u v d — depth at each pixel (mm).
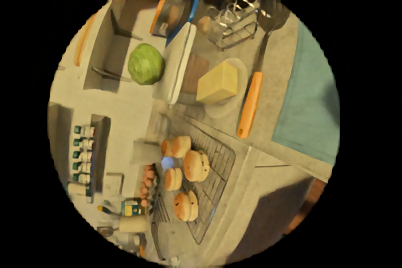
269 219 421
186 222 328
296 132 163
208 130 348
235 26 324
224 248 331
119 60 591
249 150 228
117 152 684
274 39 215
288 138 171
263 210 368
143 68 398
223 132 297
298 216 727
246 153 231
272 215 422
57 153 541
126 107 656
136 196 782
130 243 841
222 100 310
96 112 598
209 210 283
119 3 430
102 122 597
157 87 517
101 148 642
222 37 371
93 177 555
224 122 299
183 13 416
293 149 163
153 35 629
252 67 253
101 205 699
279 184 370
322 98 139
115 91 616
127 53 599
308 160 144
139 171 755
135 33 591
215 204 271
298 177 442
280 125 185
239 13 316
